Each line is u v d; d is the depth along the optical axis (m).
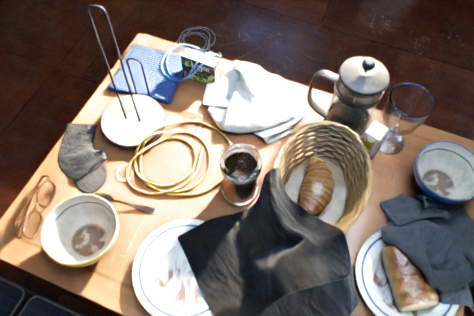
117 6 2.217
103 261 0.835
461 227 0.884
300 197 0.871
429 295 0.769
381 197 0.916
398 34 2.162
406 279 0.780
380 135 0.871
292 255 0.745
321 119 1.014
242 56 2.066
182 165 0.944
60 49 2.063
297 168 0.941
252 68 1.088
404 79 2.017
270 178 0.838
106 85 1.050
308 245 0.754
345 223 0.831
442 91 1.986
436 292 0.812
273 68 2.033
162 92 1.029
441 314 0.784
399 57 2.085
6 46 2.065
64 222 0.836
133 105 0.994
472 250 0.859
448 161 0.929
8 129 1.832
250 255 0.825
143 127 0.965
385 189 0.926
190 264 0.829
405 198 0.900
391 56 2.087
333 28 2.173
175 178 0.928
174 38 2.115
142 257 0.823
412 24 2.200
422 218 0.854
